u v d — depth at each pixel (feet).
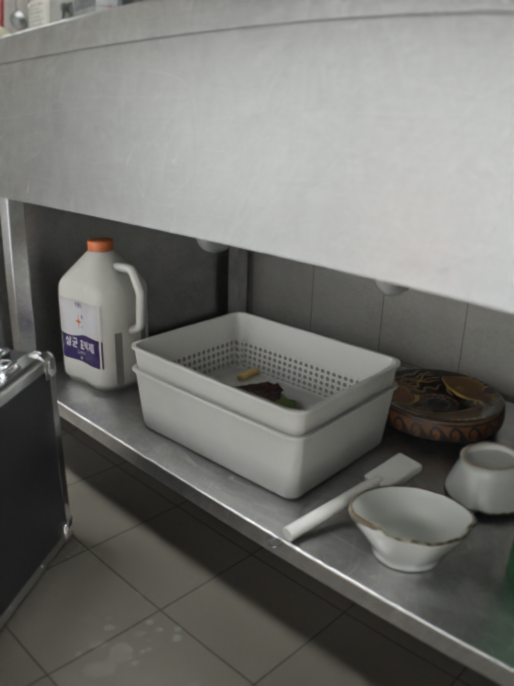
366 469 3.164
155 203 2.570
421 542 2.304
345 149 1.865
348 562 2.488
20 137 3.259
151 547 3.538
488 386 3.738
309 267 4.963
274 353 3.836
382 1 1.620
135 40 2.382
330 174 1.928
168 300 5.069
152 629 2.941
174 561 3.431
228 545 3.579
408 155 1.723
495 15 1.435
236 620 3.021
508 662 1.969
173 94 2.333
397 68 1.670
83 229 4.326
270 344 3.833
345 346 3.464
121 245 4.595
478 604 2.246
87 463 4.369
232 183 2.234
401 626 2.252
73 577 3.264
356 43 1.737
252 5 1.935
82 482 4.140
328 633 2.946
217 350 3.876
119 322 3.804
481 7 1.436
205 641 2.882
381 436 3.366
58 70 2.851
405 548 2.336
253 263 5.386
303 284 5.051
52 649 2.777
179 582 3.270
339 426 2.955
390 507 2.681
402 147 1.729
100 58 2.599
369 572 2.430
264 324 3.836
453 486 2.893
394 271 1.856
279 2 1.859
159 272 4.923
